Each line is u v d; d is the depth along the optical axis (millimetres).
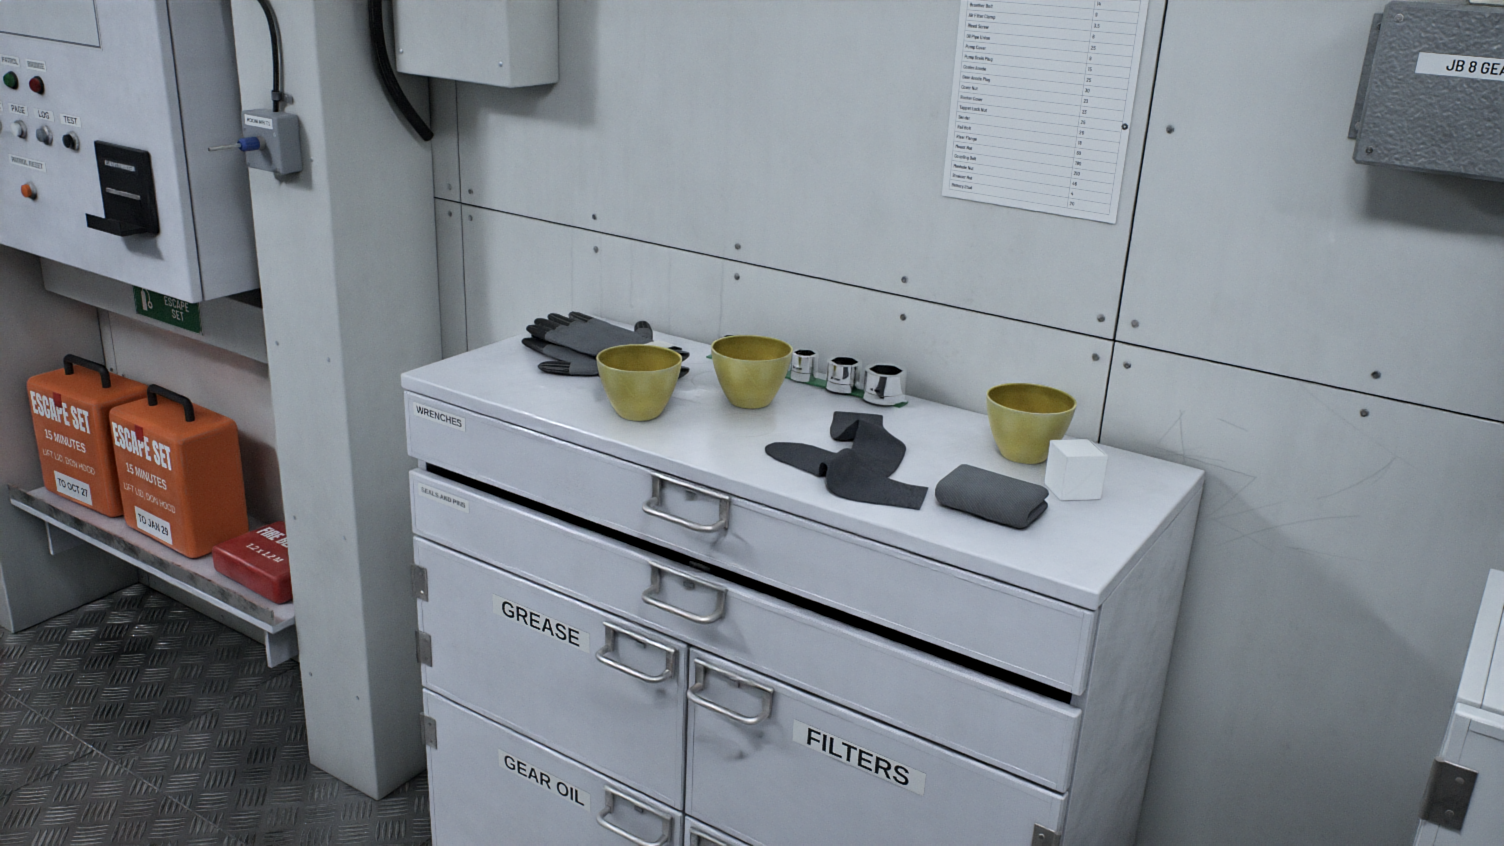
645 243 1815
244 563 2294
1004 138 1472
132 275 2059
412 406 1629
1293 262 1338
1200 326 1411
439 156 1993
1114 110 1393
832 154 1605
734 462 1403
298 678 2596
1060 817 1261
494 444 1563
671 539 1444
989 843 1318
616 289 1870
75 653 2645
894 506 1316
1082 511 1325
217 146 1783
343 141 1850
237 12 1845
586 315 1771
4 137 2154
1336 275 1318
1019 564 1207
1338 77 1264
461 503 1630
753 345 1602
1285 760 1504
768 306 1728
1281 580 1444
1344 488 1376
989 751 1284
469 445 1590
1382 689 1416
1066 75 1411
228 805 2225
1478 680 933
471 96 1918
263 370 2418
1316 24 1261
